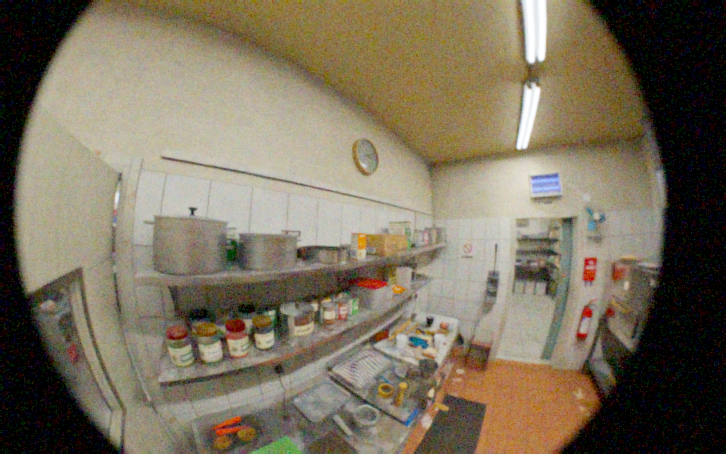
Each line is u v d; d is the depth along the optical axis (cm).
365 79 111.1
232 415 48.6
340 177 121.5
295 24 66.1
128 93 35.3
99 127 28.6
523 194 163.5
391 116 155.5
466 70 84.2
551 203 134.4
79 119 20.6
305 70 102.8
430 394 111.6
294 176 94.5
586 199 96.1
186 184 58.5
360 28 69.4
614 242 62.2
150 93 42.8
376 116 157.9
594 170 86.7
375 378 91.3
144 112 42.5
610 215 69.4
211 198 66.1
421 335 138.1
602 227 77.9
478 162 210.9
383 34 71.9
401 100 130.6
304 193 100.8
